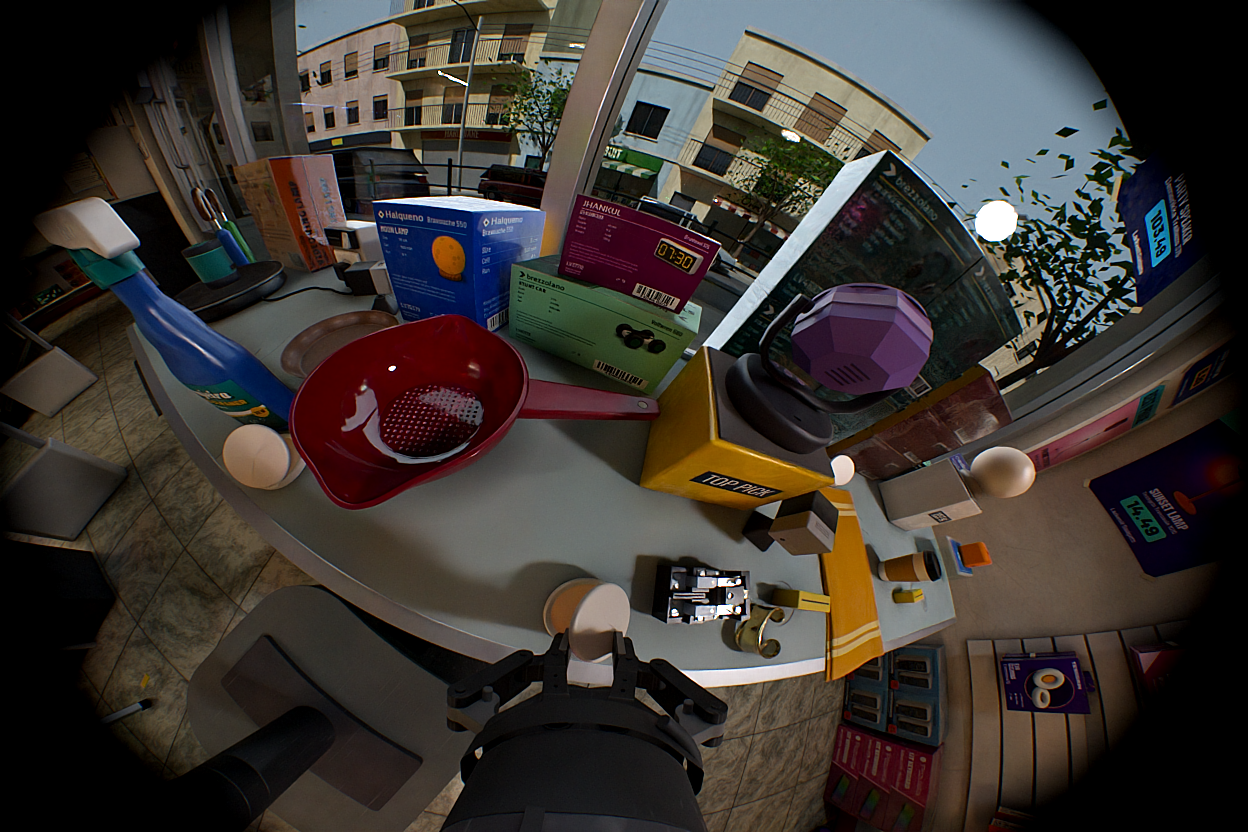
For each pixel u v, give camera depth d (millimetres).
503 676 70
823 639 182
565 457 258
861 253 162
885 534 351
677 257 222
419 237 188
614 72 117
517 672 82
